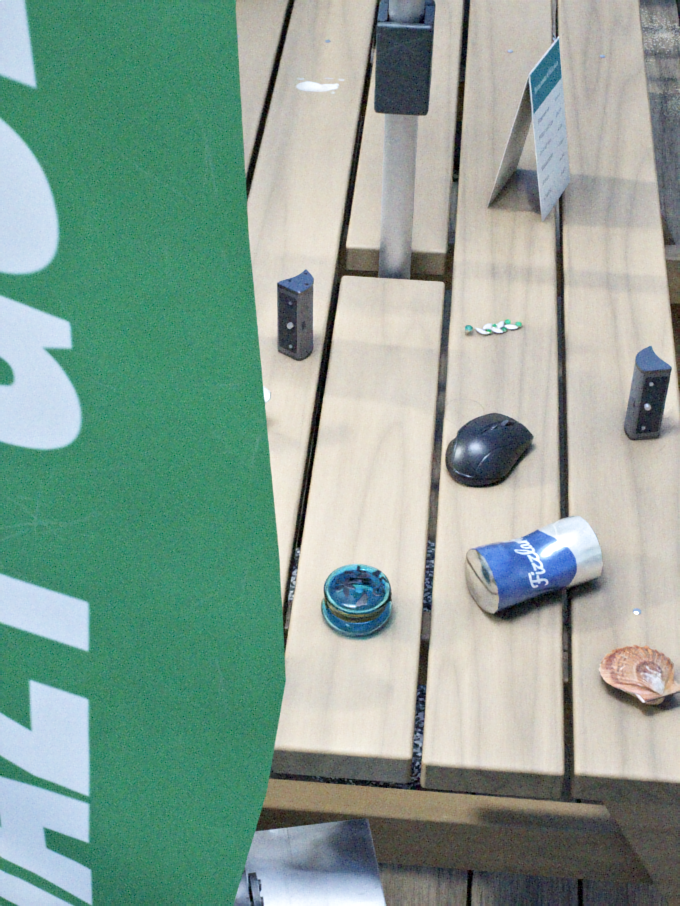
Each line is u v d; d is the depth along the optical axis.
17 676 0.893
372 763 1.466
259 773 0.870
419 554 1.643
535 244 2.048
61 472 0.788
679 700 1.509
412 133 1.877
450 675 1.527
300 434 1.775
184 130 0.602
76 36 0.596
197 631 0.819
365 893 1.575
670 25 4.033
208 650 0.826
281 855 1.606
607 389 1.839
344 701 1.502
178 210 0.630
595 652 1.550
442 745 1.466
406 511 1.689
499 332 1.909
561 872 1.849
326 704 1.499
